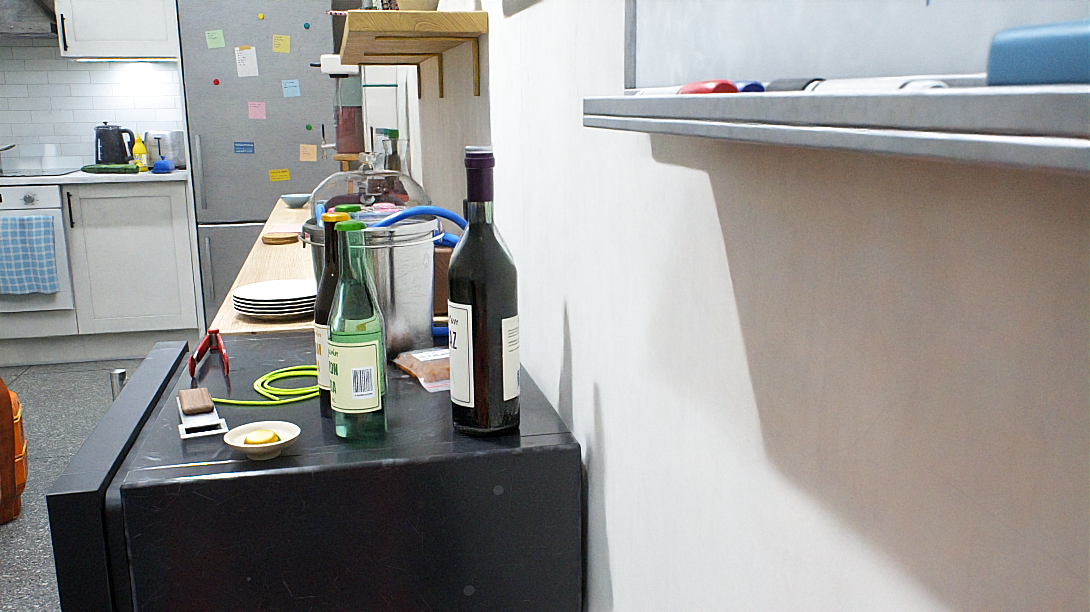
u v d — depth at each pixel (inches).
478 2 62.95
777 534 22.86
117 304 182.31
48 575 101.06
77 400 160.89
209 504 36.63
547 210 45.87
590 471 40.49
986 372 15.06
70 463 38.28
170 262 182.76
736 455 25.03
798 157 20.76
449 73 80.33
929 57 15.10
